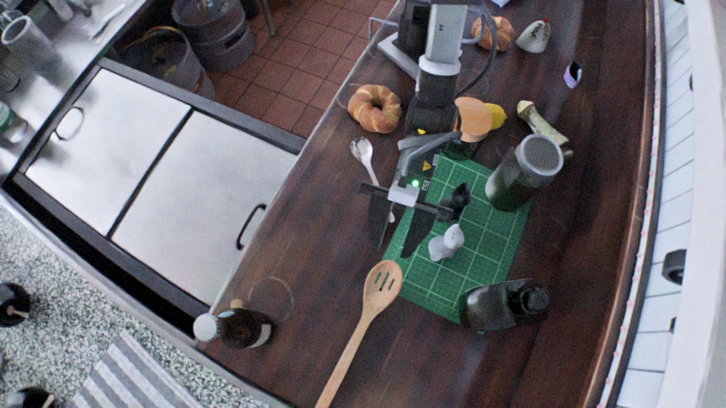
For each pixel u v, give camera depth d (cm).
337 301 61.1
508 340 58.1
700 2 21.2
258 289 61.9
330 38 215.7
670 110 45.5
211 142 98.6
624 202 48.0
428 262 62.9
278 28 219.9
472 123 60.9
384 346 58.4
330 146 71.3
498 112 67.9
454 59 46.2
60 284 61.3
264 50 213.5
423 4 61.9
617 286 39.8
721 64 17.9
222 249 88.1
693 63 20.8
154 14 178.3
